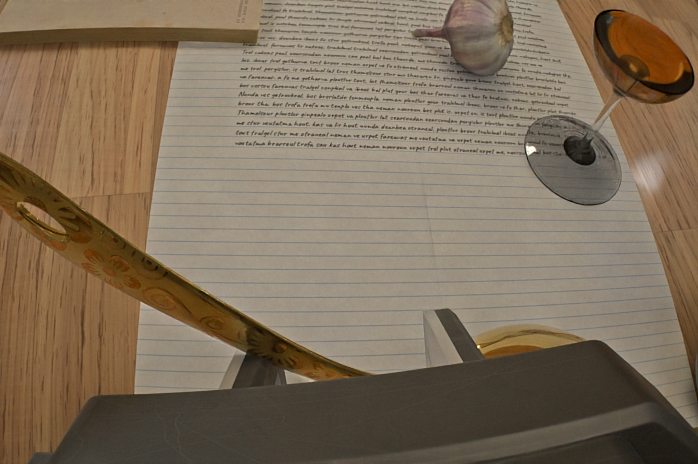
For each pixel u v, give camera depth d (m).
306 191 0.309
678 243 0.330
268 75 0.350
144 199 0.292
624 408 0.072
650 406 0.071
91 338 0.249
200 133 0.319
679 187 0.356
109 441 0.077
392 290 0.286
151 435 0.079
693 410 0.270
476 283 0.294
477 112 0.359
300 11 0.387
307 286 0.280
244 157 0.315
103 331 0.252
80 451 0.074
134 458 0.073
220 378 0.250
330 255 0.291
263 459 0.072
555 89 0.384
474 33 0.339
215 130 0.322
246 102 0.336
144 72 0.339
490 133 0.351
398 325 0.276
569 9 0.444
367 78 0.360
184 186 0.300
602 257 0.315
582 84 0.392
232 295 0.272
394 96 0.355
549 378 0.083
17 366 0.234
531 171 0.340
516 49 0.400
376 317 0.277
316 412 0.083
